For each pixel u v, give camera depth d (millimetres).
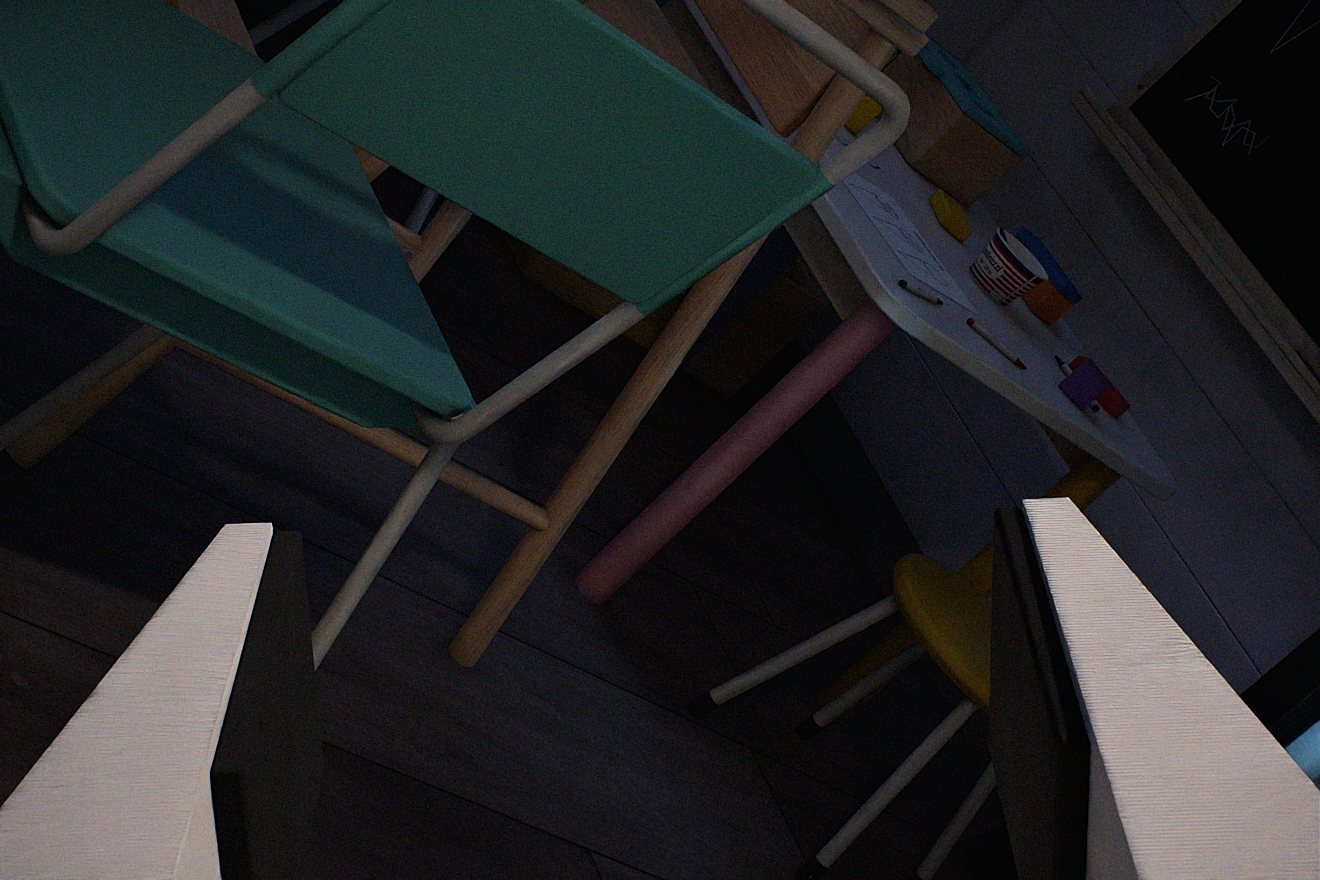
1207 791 155
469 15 1533
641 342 3887
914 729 3576
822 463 4072
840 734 3364
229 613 179
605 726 2872
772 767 3127
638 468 3519
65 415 2356
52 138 1677
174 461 2587
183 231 1722
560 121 1618
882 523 3948
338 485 2817
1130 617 175
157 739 164
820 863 2945
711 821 2896
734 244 1742
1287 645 3426
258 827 168
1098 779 161
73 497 2398
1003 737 190
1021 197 4013
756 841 2945
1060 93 4041
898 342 4064
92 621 2273
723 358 3962
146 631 177
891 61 3467
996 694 194
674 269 1751
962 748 3662
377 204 2021
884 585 3900
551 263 3733
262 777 170
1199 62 3844
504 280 3665
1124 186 3890
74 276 1708
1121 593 178
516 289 3674
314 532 2697
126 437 2551
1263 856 149
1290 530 3487
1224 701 165
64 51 1791
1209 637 3506
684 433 3757
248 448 2724
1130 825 152
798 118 2516
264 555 188
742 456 3013
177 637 176
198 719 166
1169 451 3660
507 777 2623
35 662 2166
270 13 3733
